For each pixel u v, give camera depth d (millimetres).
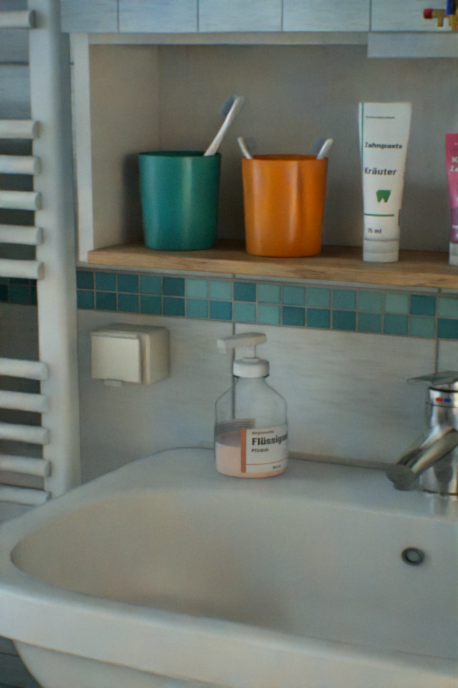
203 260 1332
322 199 1336
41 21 1422
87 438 1609
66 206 1474
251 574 1389
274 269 1305
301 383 1485
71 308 1505
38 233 1474
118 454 1597
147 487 1402
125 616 1087
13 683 1739
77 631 1106
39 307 1505
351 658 1014
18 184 1565
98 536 1365
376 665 1006
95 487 1401
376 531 1339
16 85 1537
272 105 1412
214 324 1509
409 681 998
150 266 1356
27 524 1294
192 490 1395
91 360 1524
